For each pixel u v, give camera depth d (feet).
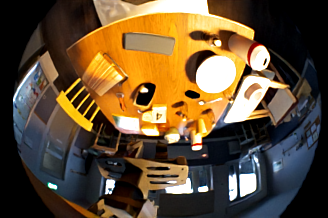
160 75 1.198
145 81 1.276
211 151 8.271
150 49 0.821
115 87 1.353
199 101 1.543
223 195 5.288
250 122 6.681
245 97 1.421
